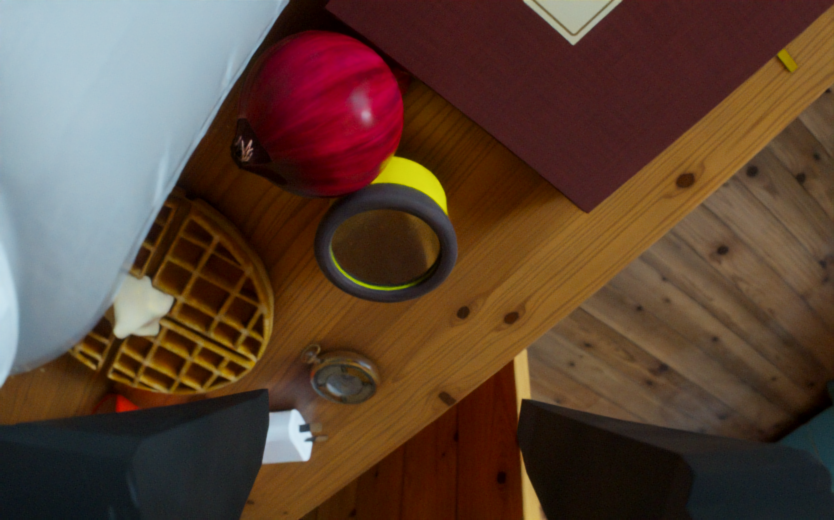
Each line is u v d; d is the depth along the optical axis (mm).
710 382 1748
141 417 109
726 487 95
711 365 1706
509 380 741
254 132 277
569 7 279
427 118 346
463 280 413
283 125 271
